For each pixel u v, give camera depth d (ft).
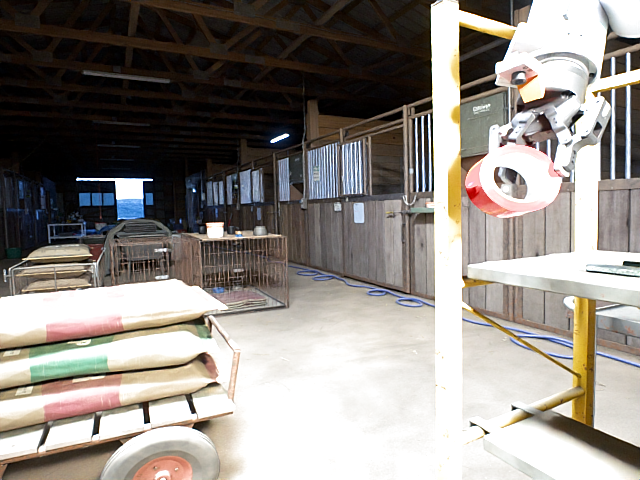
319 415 5.867
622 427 5.329
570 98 1.559
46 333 3.676
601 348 8.291
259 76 22.402
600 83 2.726
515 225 10.117
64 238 45.615
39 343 3.721
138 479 3.742
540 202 1.448
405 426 5.518
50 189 51.365
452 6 2.151
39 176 45.325
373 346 8.761
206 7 14.309
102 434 3.650
